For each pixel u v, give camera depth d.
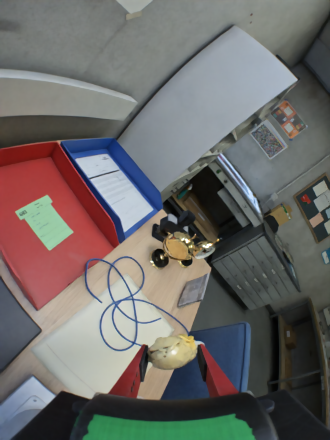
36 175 0.366
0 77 0.149
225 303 1.989
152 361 0.090
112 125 0.692
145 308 0.410
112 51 0.331
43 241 0.309
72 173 0.413
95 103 0.438
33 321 0.206
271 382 1.548
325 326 2.086
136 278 0.447
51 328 0.232
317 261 2.207
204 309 1.666
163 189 0.826
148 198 0.680
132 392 0.061
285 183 2.055
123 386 0.061
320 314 2.388
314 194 1.924
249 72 0.500
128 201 0.589
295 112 1.656
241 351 0.349
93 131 0.630
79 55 0.277
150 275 0.488
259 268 1.853
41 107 0.300
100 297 0.345
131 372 0.075
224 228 2.621
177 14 0.295
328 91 1.321
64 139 0.534
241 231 1.809
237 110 0.583
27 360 0.163
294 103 1.614
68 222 0.382
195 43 0.472
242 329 0.409
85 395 0.188
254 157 2.097
